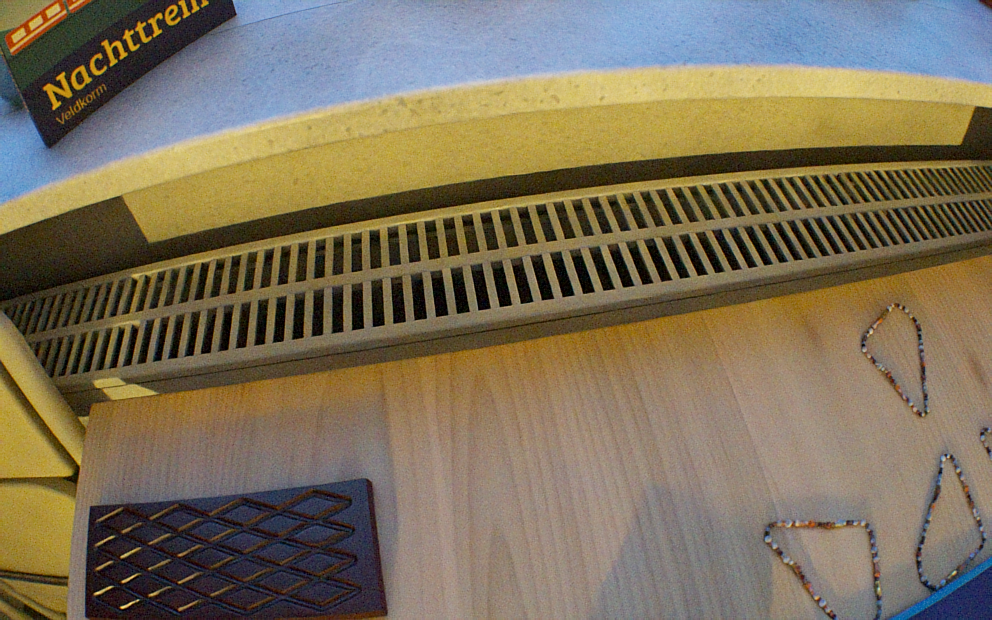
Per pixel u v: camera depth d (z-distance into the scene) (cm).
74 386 34.4
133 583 23.4
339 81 24.9
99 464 28.3
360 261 41.9
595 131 41.5
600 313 36.3
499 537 25.3
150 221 41.3
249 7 32.8
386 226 40.7
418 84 24.0
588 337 31.5
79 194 24.0
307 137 24.5
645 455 27.1
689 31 26.2
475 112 24.8
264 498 26.2
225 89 25.8
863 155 45.6
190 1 28.8
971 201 39.3
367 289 37.4
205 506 25.9
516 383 30.1
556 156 42.9
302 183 41.4
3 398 27.8
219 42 29.7
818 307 31.4
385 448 28.4
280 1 32.6
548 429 28.4
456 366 31.0
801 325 30.7
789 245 45.5
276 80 25.7
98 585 23.1
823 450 26.0
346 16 29.5
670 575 23.4
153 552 24.5
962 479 23.3
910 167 42.0
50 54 22.8
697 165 45.0
